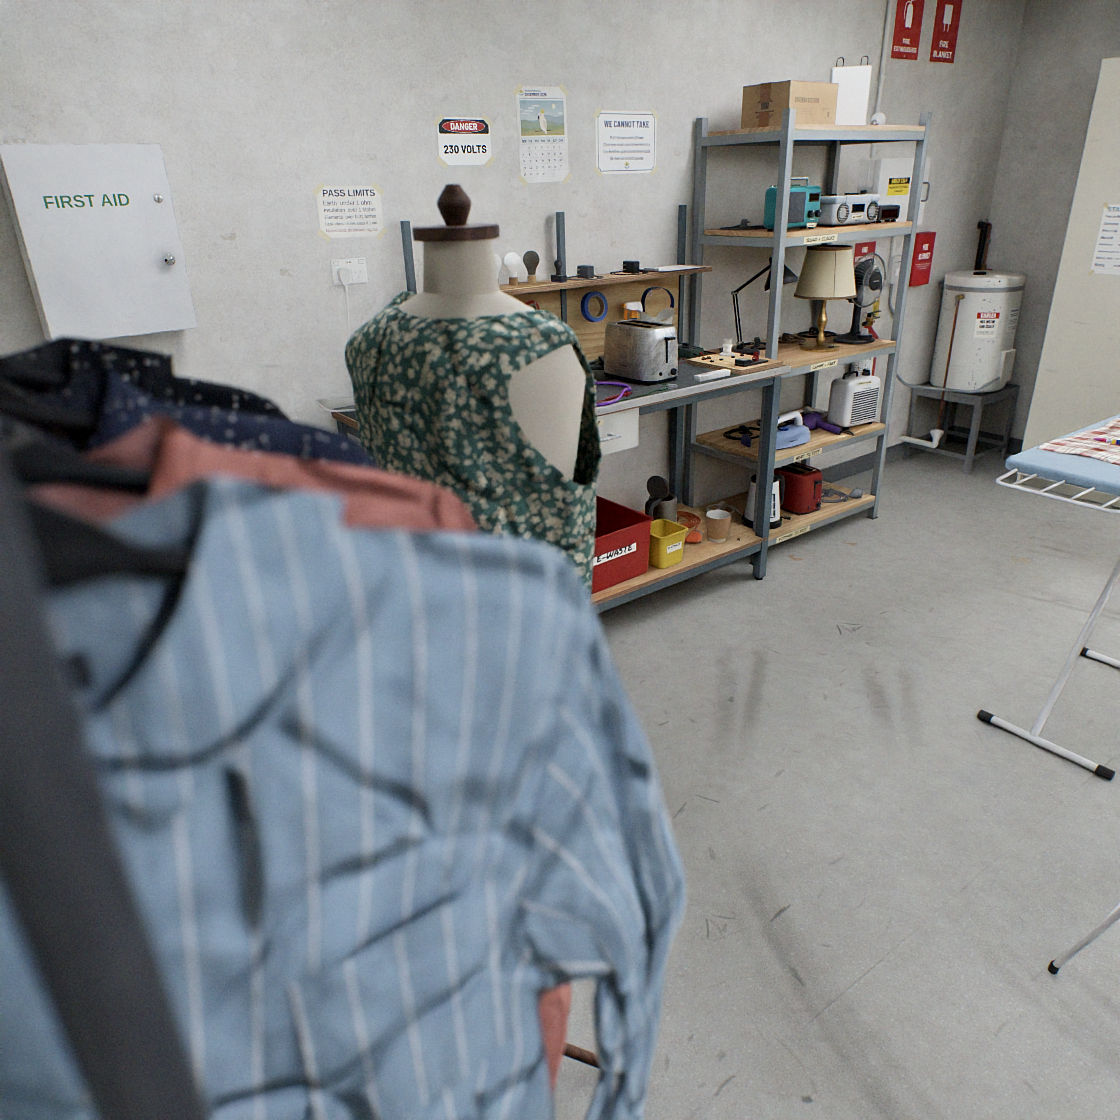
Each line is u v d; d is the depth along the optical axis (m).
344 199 2.559
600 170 3.071
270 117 2.368
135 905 0.193
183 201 2.306
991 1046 1.611
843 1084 1.553
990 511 4.121
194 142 2.277
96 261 2.103
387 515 0.405
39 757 0.165
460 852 0.354
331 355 2.693
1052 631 3.040
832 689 2.743
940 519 4.047
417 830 0.335
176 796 0.266
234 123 2.320
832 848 2.097
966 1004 1.694
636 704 2.699
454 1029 0.384
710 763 2.416
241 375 2.546
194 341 2.437
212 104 2.274
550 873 0.392
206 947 0.293
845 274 3.399
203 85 2.247
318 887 0.313
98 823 0.180
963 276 4.366
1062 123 4.271
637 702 2.709
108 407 0.424
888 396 3.827
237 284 2.457
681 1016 1.689
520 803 0.371
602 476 3.563
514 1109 0.447
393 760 0.315
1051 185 4.387
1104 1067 1.567
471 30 2.628
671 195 3.305
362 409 1.065
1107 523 3.938
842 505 3.930
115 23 2.093
